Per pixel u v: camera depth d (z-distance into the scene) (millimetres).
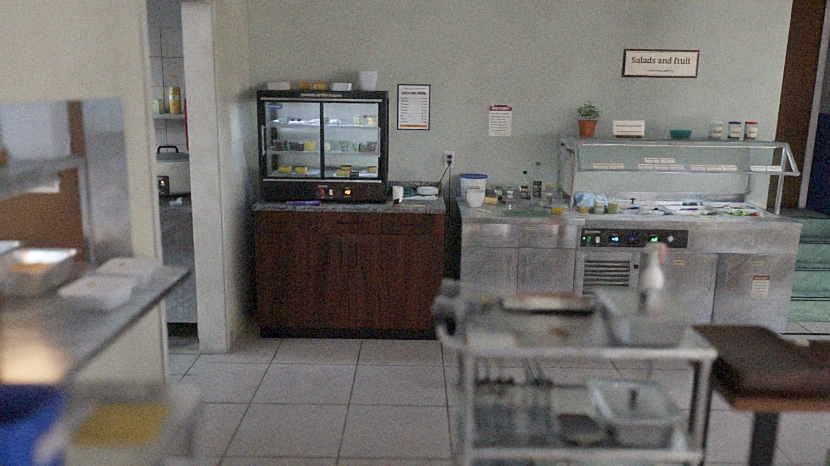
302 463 3079
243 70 4606
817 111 6026
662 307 2195
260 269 4372
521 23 4707
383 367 4113
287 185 4373
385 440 3286
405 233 4324
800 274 5241
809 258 5504
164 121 4843
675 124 4857
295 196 4388
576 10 4690
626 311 2151
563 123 4853
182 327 4704
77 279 2688
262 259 4358
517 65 4767
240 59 4523
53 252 2736
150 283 2653
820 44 5909
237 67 4450
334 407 3605
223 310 4205
